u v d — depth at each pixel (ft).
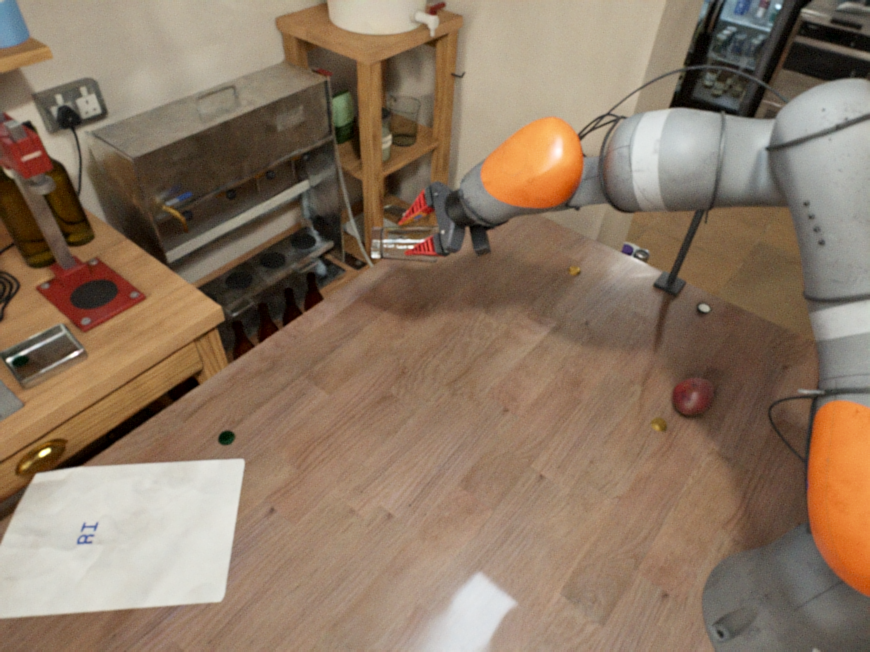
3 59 3.787
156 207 4.916
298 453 3.566
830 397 2.176
